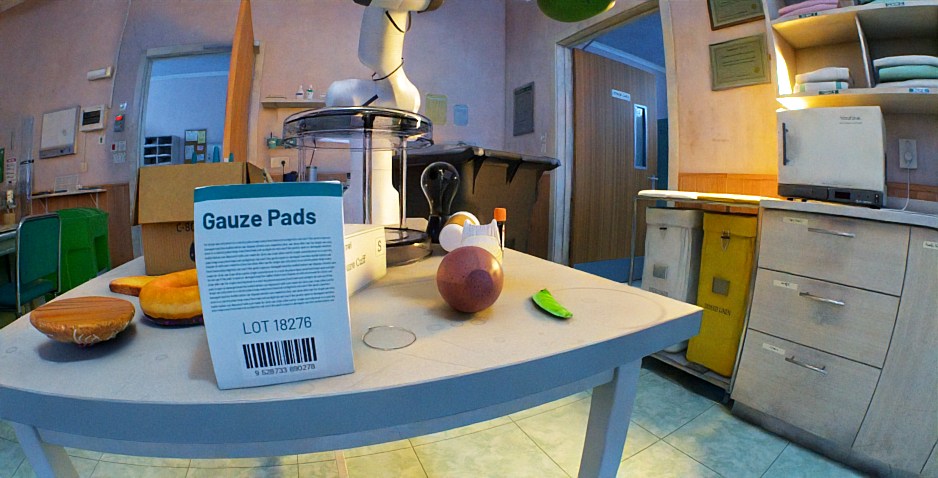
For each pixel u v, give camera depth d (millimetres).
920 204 698
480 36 3449
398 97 891
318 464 972
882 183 670
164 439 135
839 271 789
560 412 1352
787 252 969
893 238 612
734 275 1263
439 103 3365
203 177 393
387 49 794
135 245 2265
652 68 4586
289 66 2723
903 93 587
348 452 1058
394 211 950
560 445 1142
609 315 317
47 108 1591
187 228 395
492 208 2080
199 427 146
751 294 1151
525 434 1215
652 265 1667
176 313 227
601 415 356
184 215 379
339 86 843
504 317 316
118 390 130
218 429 151
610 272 3289
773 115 1331
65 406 101
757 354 1059
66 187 1825
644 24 3356
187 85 4185
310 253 187
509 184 2162
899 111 729
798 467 771
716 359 1319
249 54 2208
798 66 1154
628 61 4365
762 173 1427
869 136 693
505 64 3604
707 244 1383
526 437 1197
